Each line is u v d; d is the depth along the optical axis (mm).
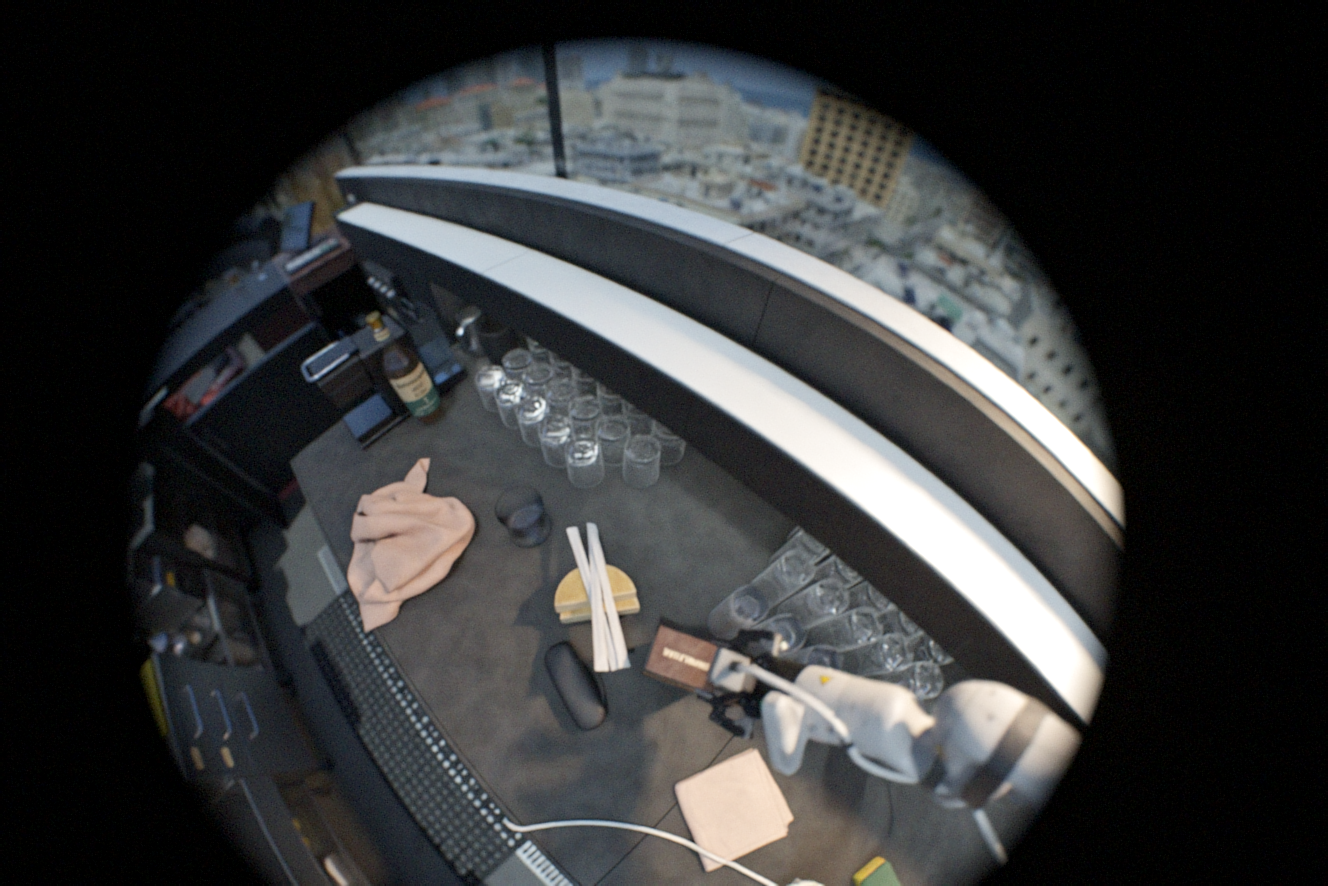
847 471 390
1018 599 315
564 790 518
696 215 484
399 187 805
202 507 1391
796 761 303
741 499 756
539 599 660
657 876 458
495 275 597
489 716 568
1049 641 290
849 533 407
